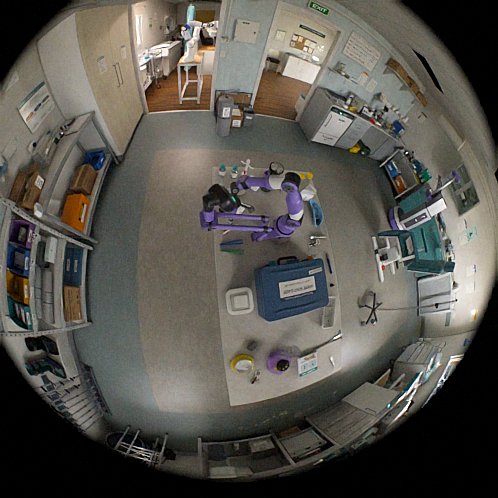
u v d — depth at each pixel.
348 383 0.994
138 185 1.740
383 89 1.671
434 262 0.957
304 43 3.211
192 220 1.682
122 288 1.258
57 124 0.820
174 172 1.890
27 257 0.419
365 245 1.922
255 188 0.970
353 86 1.862
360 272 1.731
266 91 3.302
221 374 1.062
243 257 0.818
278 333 0.673
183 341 1.168
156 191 1.748
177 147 2.066
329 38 2.750
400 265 1.900
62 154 0.768
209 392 0.936
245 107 2.303
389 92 1.670
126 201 1.633
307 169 2.291
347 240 1.899
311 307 0.638
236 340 0.636
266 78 3.813
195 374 1.022
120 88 1.286
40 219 0.775
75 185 1.143
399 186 2.468
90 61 0.578
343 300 1.545
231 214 0.568
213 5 2.583
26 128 0.386
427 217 1.397
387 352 1.176
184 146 2.090
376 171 2.829
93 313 1.049
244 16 1.002
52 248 0.758
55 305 0.613
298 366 0.581
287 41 3.254
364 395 0.663
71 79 0.577
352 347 1.268
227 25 1.126
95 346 0.877
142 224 1.566
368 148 2.780
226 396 0.933
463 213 0.776
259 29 1.197
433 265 0.890
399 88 1.456
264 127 2.551
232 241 0.833
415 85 1.025
